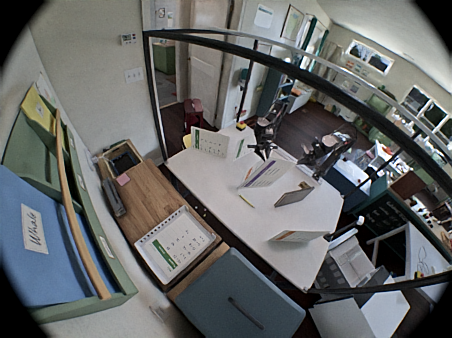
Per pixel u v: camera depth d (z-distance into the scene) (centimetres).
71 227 20.3
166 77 395.9
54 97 58.3
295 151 259.9
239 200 93.3
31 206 14.9
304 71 20.5
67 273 14.6
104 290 16.7
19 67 21.8
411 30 93.0
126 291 23.0
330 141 61.9
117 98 103.6
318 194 106.0
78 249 18.4
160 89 338.3
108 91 94.0
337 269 89.8
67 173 40.9
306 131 314.2
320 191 108.2
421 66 177.7
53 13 34.1
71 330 9.1
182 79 268.9
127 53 86.2
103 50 71.9
